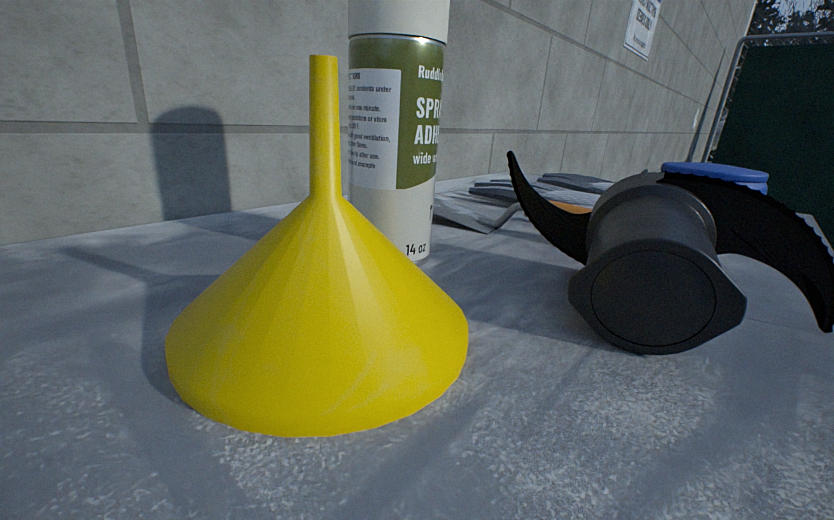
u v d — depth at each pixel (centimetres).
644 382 18.0
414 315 16.7
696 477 13.2
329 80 15.7
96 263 26.8
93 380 15.9
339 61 47.2
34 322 19.6
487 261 31.7
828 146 292.2
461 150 71.8
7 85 27.5
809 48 286.8
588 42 102.7
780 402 17.2
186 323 16.8
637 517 11.7
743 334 22.8
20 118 28.4
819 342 22.4
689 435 15.0
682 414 16.1
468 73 67.2
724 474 13.4
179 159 36.9
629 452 14.1
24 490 11.4
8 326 19.2
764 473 13.5
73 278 24.5
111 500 11.3
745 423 15.8
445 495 12.1
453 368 16.7
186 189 38.1
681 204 22.6
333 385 14.0
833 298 22.6
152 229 34.3
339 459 13.1
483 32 67.3
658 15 144.3
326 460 13.0
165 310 21.5
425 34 24.0
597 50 108.9
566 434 14.7
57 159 30.5
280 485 12.0
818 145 295.3
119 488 11.6
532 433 14.6
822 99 288.6
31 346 17.8
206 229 35.2
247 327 14.9
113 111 32.3
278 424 13.6
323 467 12.7
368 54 24.3
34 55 28.0
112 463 12.4
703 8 204.7
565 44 92.7
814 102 291.5
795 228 22.2
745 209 22.8
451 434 14.4
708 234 21.6
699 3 193.9
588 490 12.5
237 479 12.1
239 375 14.1
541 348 20.1
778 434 15.4
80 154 31.4
